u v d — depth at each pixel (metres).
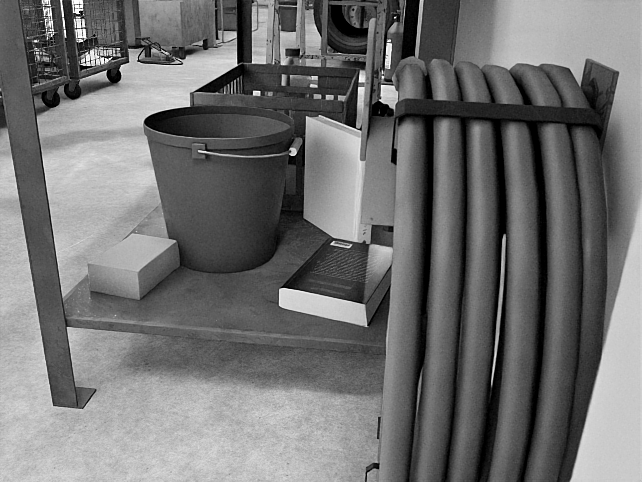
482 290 0.298
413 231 0.306
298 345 1.007
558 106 0.338
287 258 1.277
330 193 1.362
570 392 0.297
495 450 0.313
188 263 1.208
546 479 0.312
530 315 0.294
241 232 1.168
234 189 1.118
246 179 1.118
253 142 1.086
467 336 0.300
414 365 0.304
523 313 0.294
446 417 0.305
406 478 0.328
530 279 0.295
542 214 0.328
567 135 0.321
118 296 1.107
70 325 1.040
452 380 0.303
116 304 1.081
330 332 1.023
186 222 1.159
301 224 1.449
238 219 1.152
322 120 1.373
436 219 0.309
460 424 0.308
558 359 0.292
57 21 3.178
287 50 2.106
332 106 1.417
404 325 0.301
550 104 0.339
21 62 0.869
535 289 0.295
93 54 3.850
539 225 0.305
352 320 1.048
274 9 2.687
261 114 1.306
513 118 0.329
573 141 0.326
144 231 1.378
